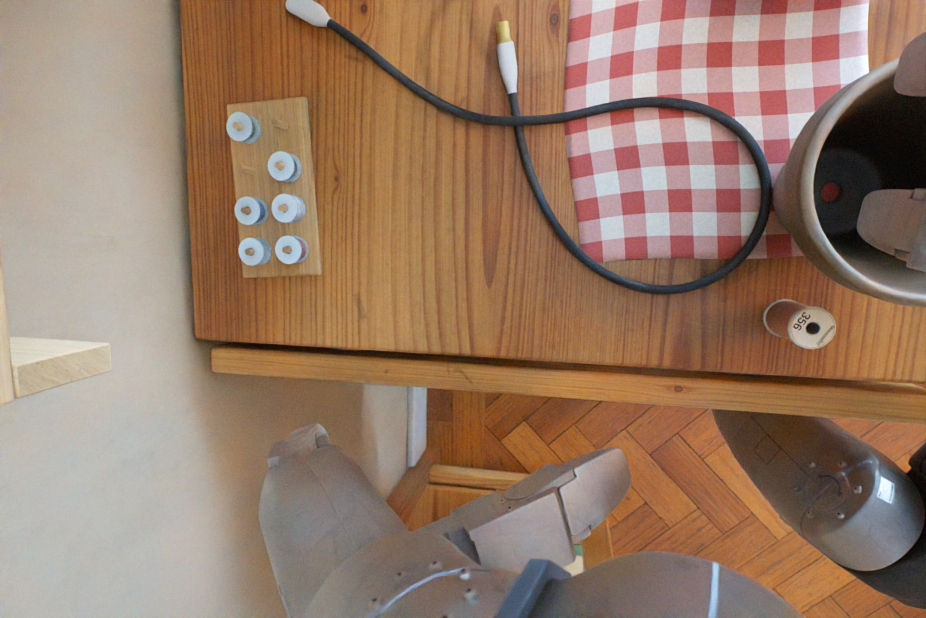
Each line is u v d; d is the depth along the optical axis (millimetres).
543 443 1153
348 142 379
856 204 318
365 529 158
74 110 326
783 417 498
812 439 455
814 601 1087
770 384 359
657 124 340
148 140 384
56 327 320
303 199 384
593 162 350
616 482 208
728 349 349
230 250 407
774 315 326
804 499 431
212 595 480
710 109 327
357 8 366
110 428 362
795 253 334
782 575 1093
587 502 195
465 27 355
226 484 494
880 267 271
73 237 328
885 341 331
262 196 390
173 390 420
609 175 349
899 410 345
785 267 336
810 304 336
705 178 338
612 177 348
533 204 360
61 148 318
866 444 436
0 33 281
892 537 382
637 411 1107
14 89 290
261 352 427
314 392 667
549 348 370
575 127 349
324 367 417
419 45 362
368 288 390
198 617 462
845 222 321
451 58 359
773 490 463
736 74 328
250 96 389
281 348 436
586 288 361
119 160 360
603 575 105
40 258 308
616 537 1148
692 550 1121
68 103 321
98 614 359
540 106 352
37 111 303
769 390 358
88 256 339
